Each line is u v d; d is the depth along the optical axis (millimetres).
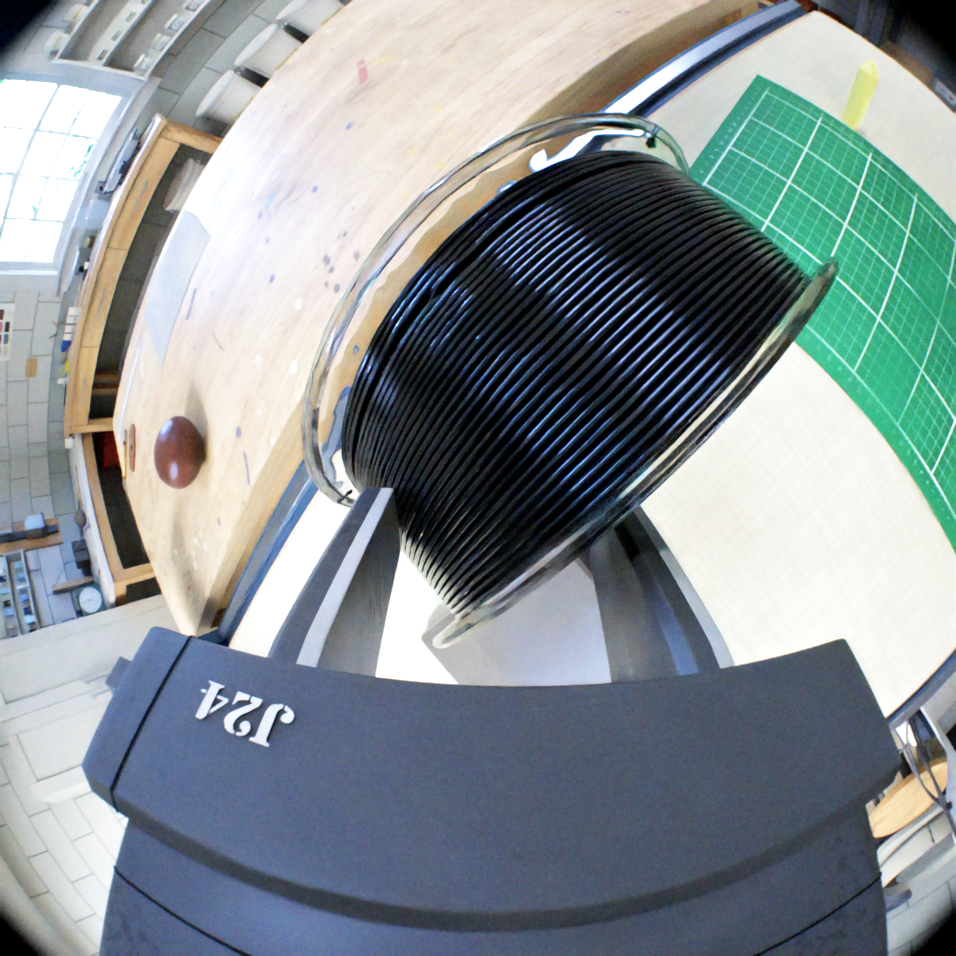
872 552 162
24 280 836
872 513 161
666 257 58
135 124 767
